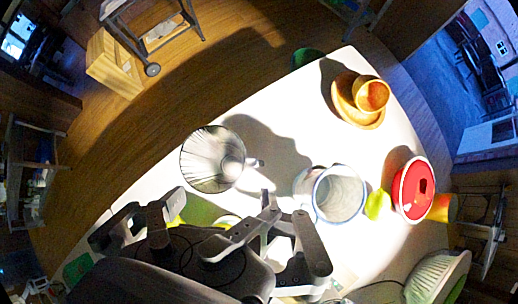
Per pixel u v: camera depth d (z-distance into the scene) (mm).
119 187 1020
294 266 67
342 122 320
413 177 249
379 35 1184
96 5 690
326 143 314
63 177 1018
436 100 1140
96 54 580
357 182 184
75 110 1028
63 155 1054
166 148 1062
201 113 1095
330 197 265
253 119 320
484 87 1156
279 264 282
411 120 1097
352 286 268
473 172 664
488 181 457
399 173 282
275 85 331
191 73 1142
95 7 701
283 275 62
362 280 270
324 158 310
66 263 245
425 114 1109
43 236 840
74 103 988
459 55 1367
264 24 1214
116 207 294
